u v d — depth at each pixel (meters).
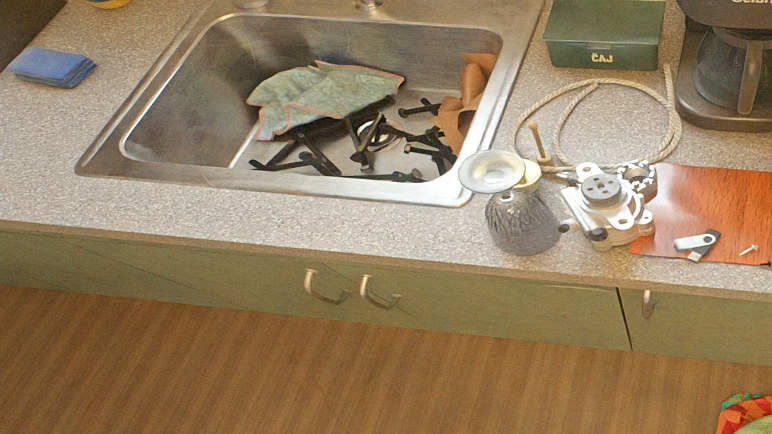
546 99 0.830
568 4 0.841
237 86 1.006
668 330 1.104
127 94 0.875
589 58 0.840
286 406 1.493
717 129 0.791
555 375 1.506
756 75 0.651
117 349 1.586
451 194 0.762
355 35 0.968
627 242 0.709
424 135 0.995
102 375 1.551
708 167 0.768
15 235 0.994
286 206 0.766
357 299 1.171
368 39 0.973
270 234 0.746
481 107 0.833
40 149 0.829
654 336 1.174
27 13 0.928
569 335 1.273
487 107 0.833
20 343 1.605
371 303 0.999
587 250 0.717
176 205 0.773
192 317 1.624
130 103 0.861
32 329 1.624
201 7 0.959
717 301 0.869
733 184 0.753
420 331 1.579
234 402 1.503
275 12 0.949
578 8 0.836
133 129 0.844
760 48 0.653
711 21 0.609
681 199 0.745
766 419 1.400
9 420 1.502
